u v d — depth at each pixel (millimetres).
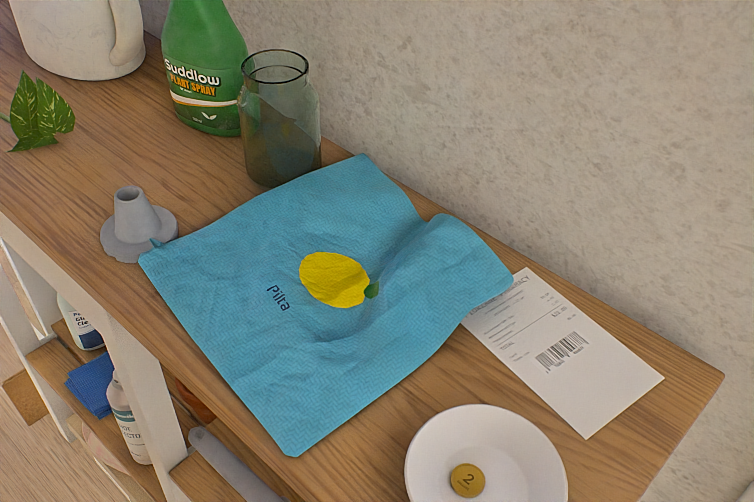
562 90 488
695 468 590
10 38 796
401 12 555
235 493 781
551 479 414
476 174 589
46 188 616
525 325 517
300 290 521
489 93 535
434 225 543
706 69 413
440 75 560
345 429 454
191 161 648
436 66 558
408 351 489
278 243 553
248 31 712
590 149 497
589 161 503
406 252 530
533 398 474
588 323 520
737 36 392
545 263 587
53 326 1183
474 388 478
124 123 687
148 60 771
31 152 651
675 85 431
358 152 688
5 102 707
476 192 601
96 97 718
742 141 420
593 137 490
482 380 483
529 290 542
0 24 818
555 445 449
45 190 614
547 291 541
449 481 422
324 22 624
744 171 429
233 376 476
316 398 455
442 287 505
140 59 754
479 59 525
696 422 562
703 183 451
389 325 494
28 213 593
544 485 414
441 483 421
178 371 491
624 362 495
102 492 1264
